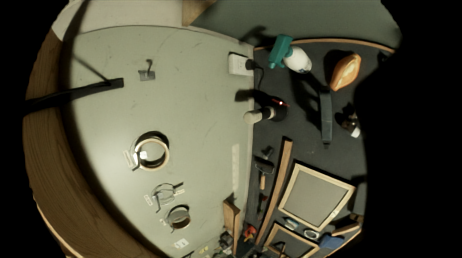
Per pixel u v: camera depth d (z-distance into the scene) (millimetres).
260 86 517
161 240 351
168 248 383
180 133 339
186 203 409
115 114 208
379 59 121
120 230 211
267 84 487
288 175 510
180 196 384
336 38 231
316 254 382
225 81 405
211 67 353
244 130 544
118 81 190
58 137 88
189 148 371
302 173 439
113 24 140
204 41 310
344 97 269
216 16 239
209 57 338
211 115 400
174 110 310
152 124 277
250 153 663
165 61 257
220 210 579
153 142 288
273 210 628
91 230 90
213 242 643
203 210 485
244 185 680
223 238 632
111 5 104
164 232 357
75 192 102
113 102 198
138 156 259
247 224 886
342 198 300
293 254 535
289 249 562
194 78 326
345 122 265
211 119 404
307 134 407
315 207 400
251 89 541
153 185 307
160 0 187
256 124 592
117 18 139
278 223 601
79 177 138
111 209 213
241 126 522
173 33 243
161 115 289
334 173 337
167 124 306
